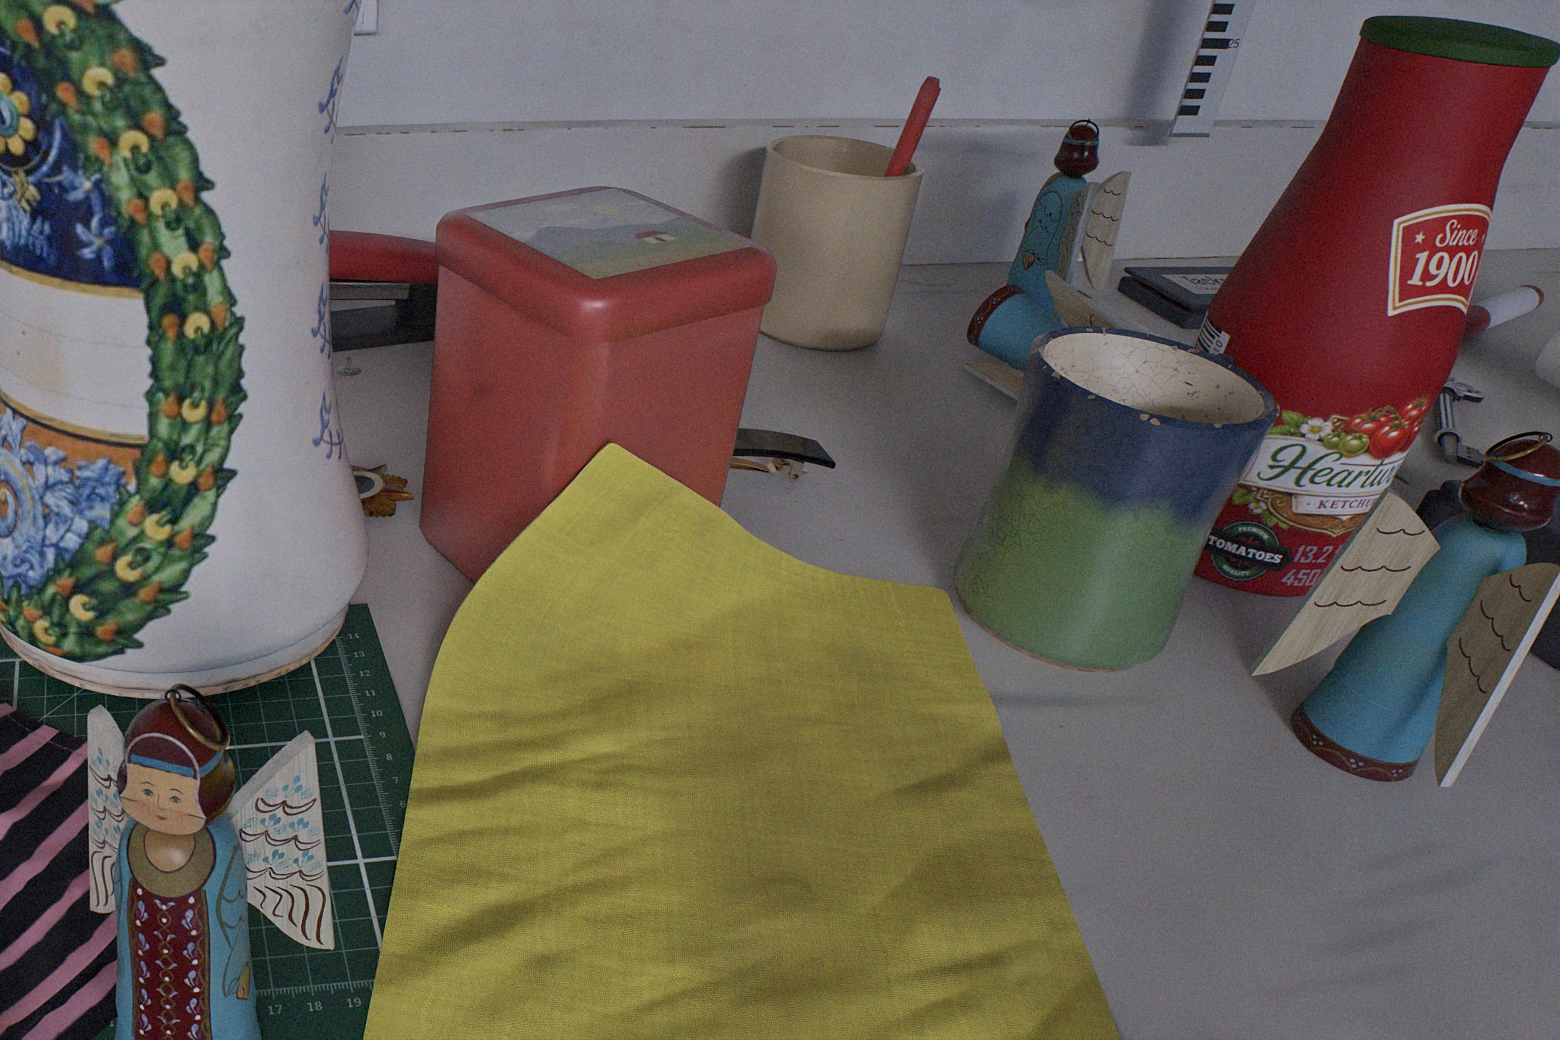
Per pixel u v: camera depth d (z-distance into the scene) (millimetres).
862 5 626
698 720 367
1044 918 290
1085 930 287
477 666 387
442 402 424
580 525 378
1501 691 277
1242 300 379
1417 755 314
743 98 654
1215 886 294
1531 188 675
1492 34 306
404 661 405
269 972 298
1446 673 294
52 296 332
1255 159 660
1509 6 628
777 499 477
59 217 318
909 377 565
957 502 467
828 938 293
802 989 281
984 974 278
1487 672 280
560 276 349
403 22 627
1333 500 371
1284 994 264
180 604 359
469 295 392
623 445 370
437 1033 278
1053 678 372
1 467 378
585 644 397
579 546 383
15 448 368
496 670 388
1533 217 687
